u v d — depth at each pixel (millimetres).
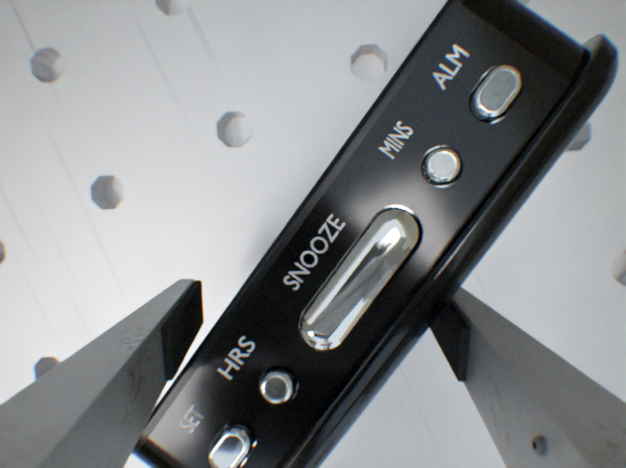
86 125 172
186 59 168
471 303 118
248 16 165
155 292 175
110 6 168
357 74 176
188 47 167
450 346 116
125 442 87
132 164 172
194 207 172
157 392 105
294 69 166
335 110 166
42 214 176
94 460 74
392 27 162
